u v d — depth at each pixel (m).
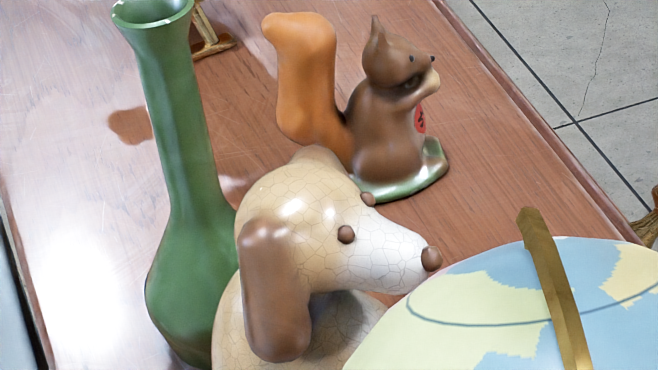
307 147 0.586
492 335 0.414
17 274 1.202
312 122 0.771
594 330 0.409
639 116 2.734
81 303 0.757
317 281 0.562
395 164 0.781
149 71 0.640
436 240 0.758
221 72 0.904
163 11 0.647
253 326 0.560
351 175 0.796
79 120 0.885
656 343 0.407
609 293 0.418
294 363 0.585
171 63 0.638
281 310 0.556
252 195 0.568
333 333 0.585
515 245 0.453
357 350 0.457
